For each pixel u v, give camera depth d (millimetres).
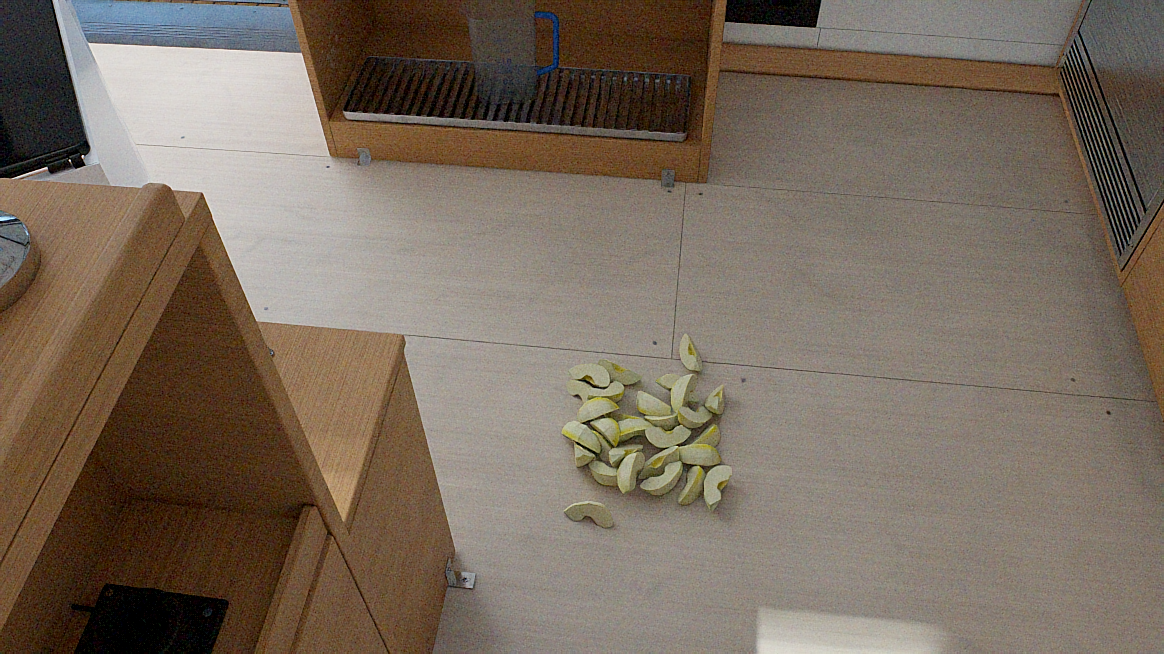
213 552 704
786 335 1594
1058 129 1926
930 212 1776
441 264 1711
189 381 592
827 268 1689
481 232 1761
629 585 1317
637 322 1617
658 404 1463
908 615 1280
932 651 1248
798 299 1644
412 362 1571
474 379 1547
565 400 1517
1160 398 1402
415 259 1720
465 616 1292
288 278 1696
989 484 1406
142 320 438
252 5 2268
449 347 1590
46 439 374
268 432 627
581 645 1263
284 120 1983
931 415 1487
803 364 1555
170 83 2075
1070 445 1446
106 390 413
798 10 1929
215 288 516
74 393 390
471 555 1349
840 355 1565
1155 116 1480
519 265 1706
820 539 1356
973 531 1358
